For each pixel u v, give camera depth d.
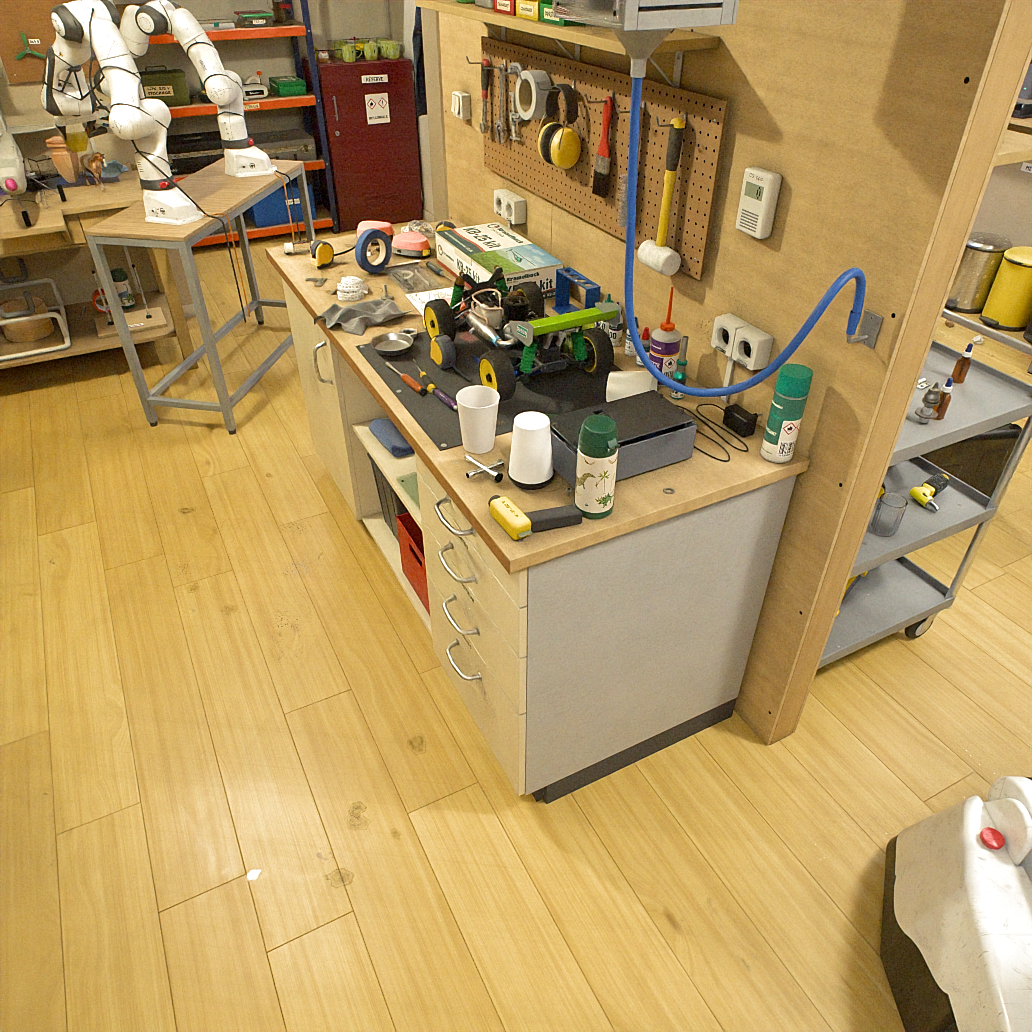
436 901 1.759
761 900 1.763
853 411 1.501
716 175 1.621
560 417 1.566
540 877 1.804
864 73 1.282
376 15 5.131
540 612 1.517
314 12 4.962
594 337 1.782
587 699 1.767
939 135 1.200
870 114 1.293
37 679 2.263
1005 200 4.243
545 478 1.520
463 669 1.987
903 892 1.620
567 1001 1.599
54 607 2.496
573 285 2.295
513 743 1.775
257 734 2.114
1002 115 1.184
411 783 1.997
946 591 2.331
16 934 1.700
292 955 1.668
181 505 2.924
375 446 2.378
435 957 1.665
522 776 1.823
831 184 1.400
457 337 2.074
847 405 1.510
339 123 5.003
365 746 2.085
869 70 1.272
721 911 1.744
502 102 2.277
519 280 2.204
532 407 1.783
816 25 1.335
